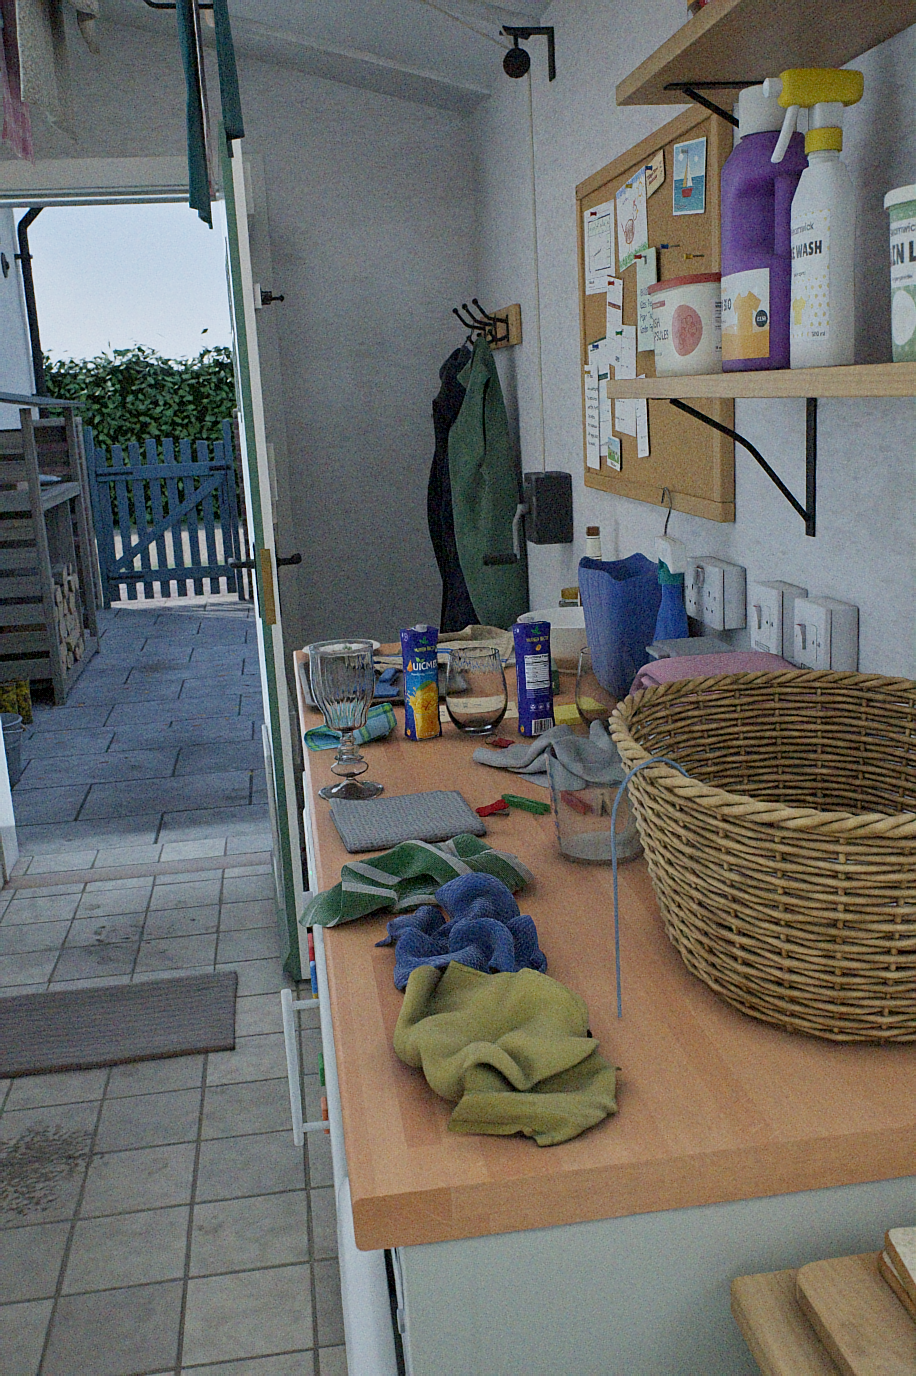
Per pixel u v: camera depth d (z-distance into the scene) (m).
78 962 3.389
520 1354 0.857
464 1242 0.833
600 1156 0.843
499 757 1.707
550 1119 0.860
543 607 3.190
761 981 0.980
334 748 1.854
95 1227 2.287
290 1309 2.056
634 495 2.217
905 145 1.255
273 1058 2.841
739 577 1.777
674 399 1.488
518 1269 0.843
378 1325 1.082
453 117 3.642
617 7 2.158
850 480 1.435
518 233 3.115
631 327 2.164
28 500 6.123
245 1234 2.246
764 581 1.648
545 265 2.854
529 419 3.169
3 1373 1.950
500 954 1.094
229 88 1.524
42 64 1.197
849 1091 0.903
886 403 1.337
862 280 1.367
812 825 0.874
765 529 1.697
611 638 1.960
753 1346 0.805
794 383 1.014
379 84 3.510
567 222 2.623
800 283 1.167
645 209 2.035
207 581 10.521
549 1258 0.845
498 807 1.533
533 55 2.801
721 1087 0.917
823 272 1.135
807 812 0.880
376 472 3.822
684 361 1.429
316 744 1.875
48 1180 2.434
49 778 5.104
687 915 1.041
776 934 0.946
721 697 1.292
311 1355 1.953
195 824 4.455
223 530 9.333
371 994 1.087
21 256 9.064
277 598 2.982
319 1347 1.972
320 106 3.585
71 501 7.497
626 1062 0.957
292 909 3.148
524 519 3.340
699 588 1.853
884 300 1.323
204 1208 2.325
